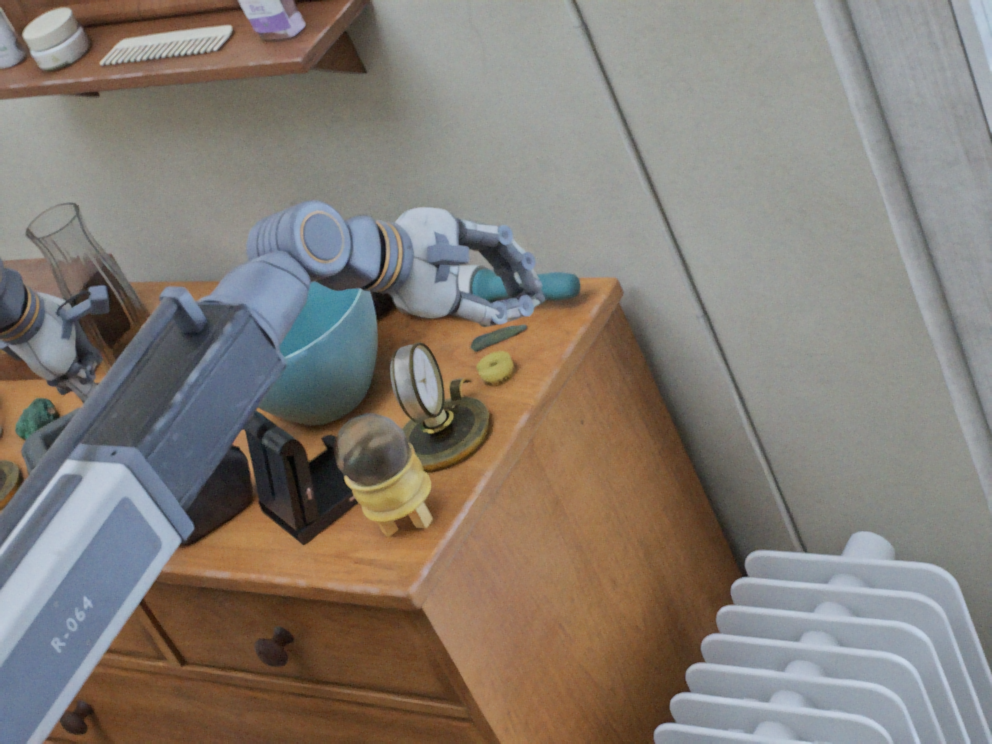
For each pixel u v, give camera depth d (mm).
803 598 2126
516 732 2045
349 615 1993
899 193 1890
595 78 2008
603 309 2129
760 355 2168
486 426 2015
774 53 1883
